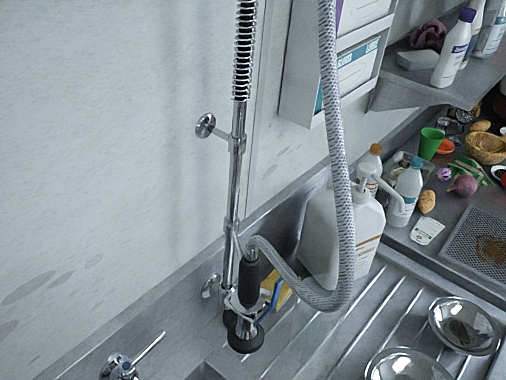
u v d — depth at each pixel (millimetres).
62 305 707
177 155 763
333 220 1085
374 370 1006
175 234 864
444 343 1071
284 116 946
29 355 699
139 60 610
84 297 739
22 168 545
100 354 800
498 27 1242
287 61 880
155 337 834
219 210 953
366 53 992
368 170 1027
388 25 994
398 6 1209
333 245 1099
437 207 1504
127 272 800
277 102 941
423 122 1880
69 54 526
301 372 1021
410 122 1723
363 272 1222
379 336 1110
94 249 707
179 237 880
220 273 1029
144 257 819
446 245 1357
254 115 893
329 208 1098
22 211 572
